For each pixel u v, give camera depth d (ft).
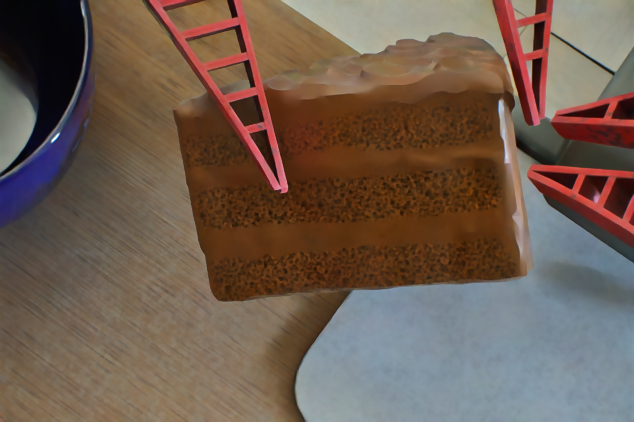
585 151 1.707
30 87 1.969
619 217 1.539
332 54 2.039
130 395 1.906
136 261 1.953
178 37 1.633
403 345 1.924
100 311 1.933
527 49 5.196
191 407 1.905
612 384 1.919
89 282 1.943
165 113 2.008
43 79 1.965
